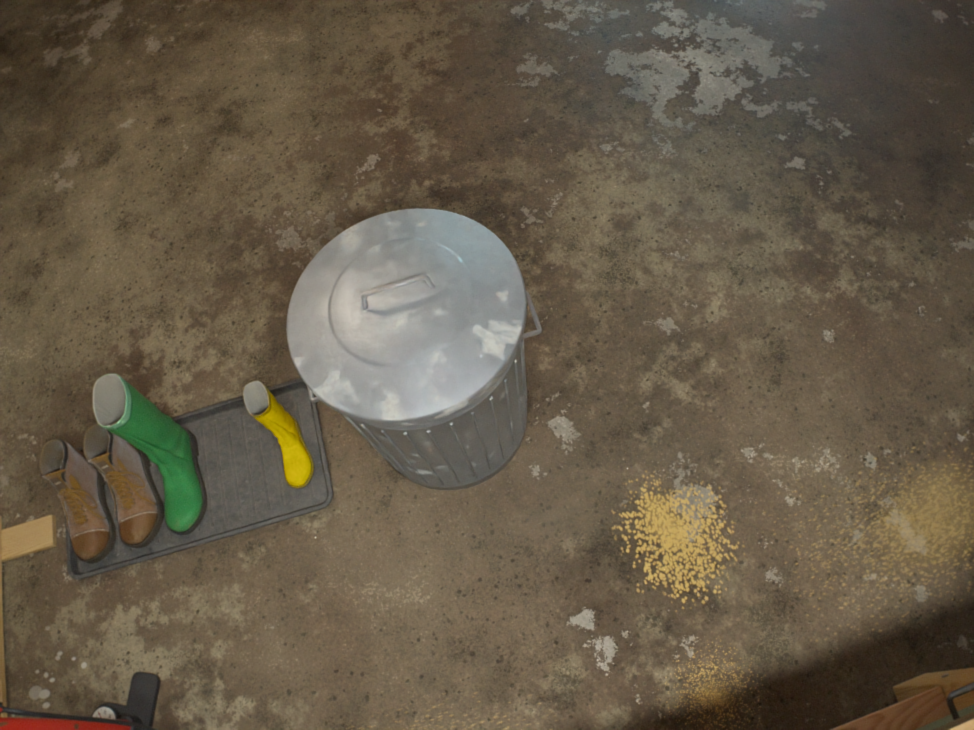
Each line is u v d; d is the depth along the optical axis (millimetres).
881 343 1835
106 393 1643
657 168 2153
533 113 2301
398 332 1296
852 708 1484
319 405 1943
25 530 1863
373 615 1693
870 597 1578
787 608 1593
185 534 1806
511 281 1348
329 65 2514
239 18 2705
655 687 1557
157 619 1742
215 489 1869
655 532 1702
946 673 1357
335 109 2412
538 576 1690
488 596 1684
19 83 2739
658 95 2279
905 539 1621
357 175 2272
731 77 2282
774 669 1541
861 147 2110
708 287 1962
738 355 1868
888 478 1687
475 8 2558
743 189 2087
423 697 1603
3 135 2607
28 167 2502
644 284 1988
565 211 2121
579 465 1793
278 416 1755
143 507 1808
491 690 1594
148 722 1619
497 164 2225
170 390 2017
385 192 2228
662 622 1614
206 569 1784
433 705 1593
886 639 1535
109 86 2635
